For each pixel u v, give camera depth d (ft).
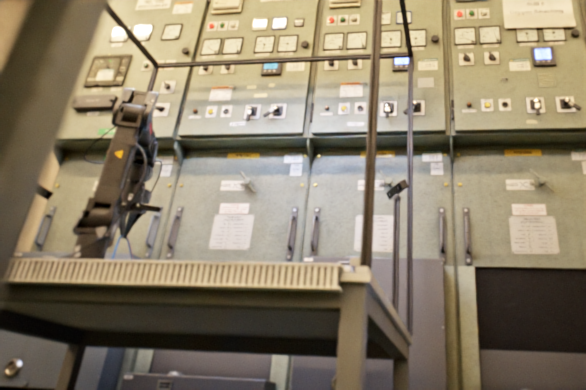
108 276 3.663
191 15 9.589
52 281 3.700
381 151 8.159
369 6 9.123
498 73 8.110
